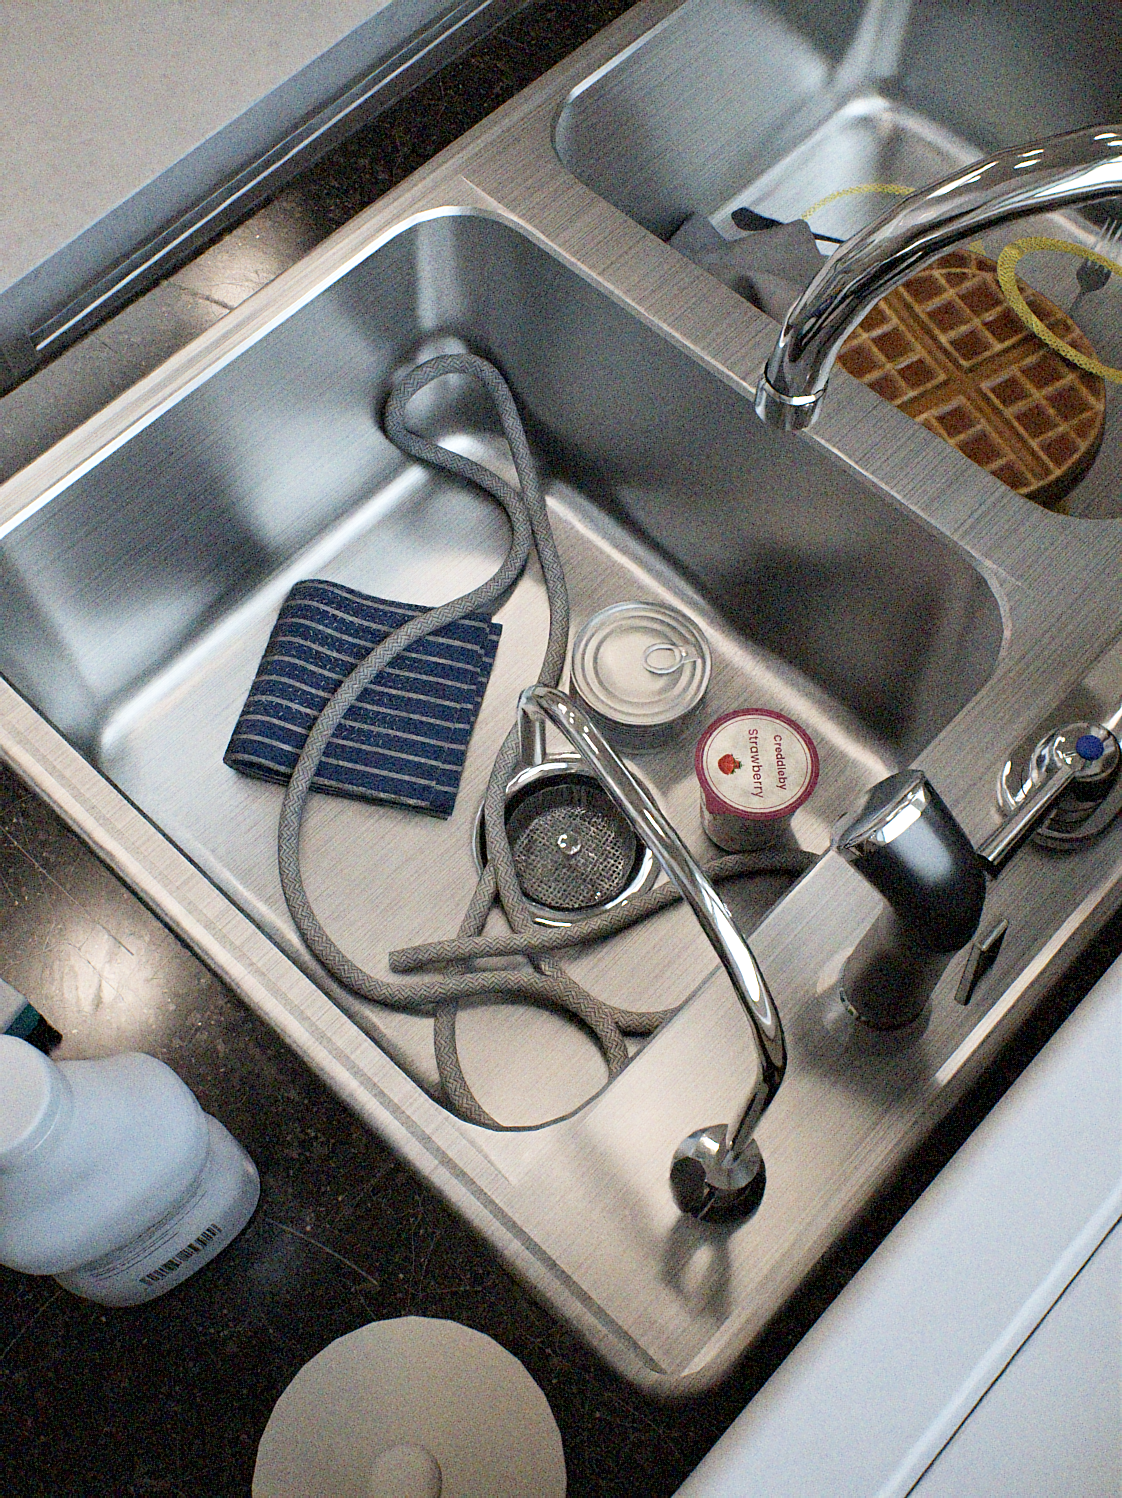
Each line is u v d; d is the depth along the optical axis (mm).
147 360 819
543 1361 611
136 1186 498
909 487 783
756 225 1098
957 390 964
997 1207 435
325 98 961
